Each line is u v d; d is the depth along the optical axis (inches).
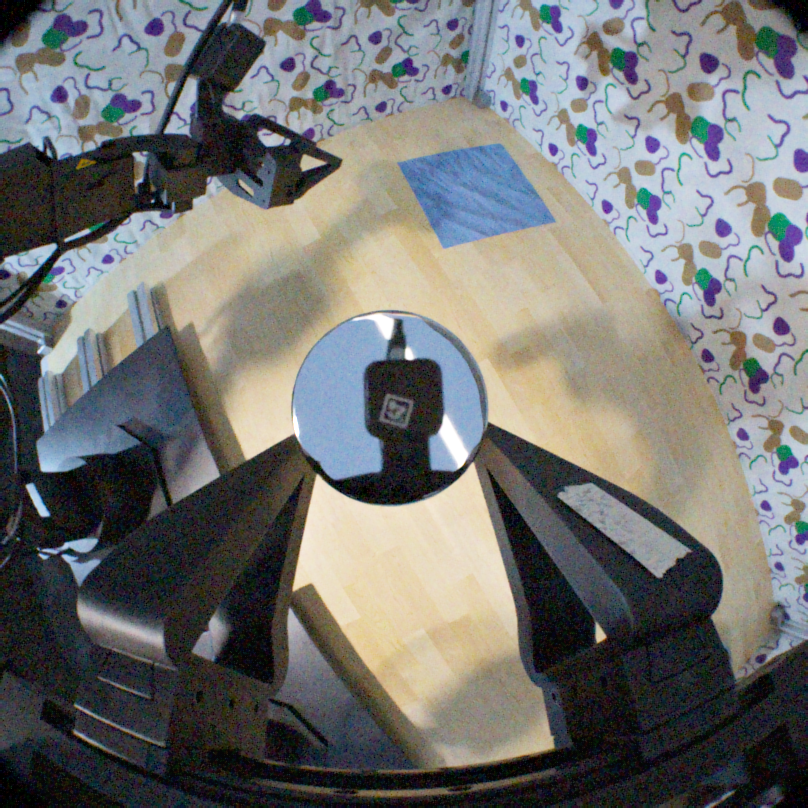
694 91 7.85
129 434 14.66
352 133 20.12
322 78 15.06
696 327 16.20
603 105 12.83
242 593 2.66
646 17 6.67
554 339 17.52
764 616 14.30
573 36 10.63
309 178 10.09
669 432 16.68
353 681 14.70
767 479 14.21
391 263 18.24
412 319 2.94
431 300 17.87
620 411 16.89
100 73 7.10
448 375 2.98
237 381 17.25
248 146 7.73
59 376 17.03
